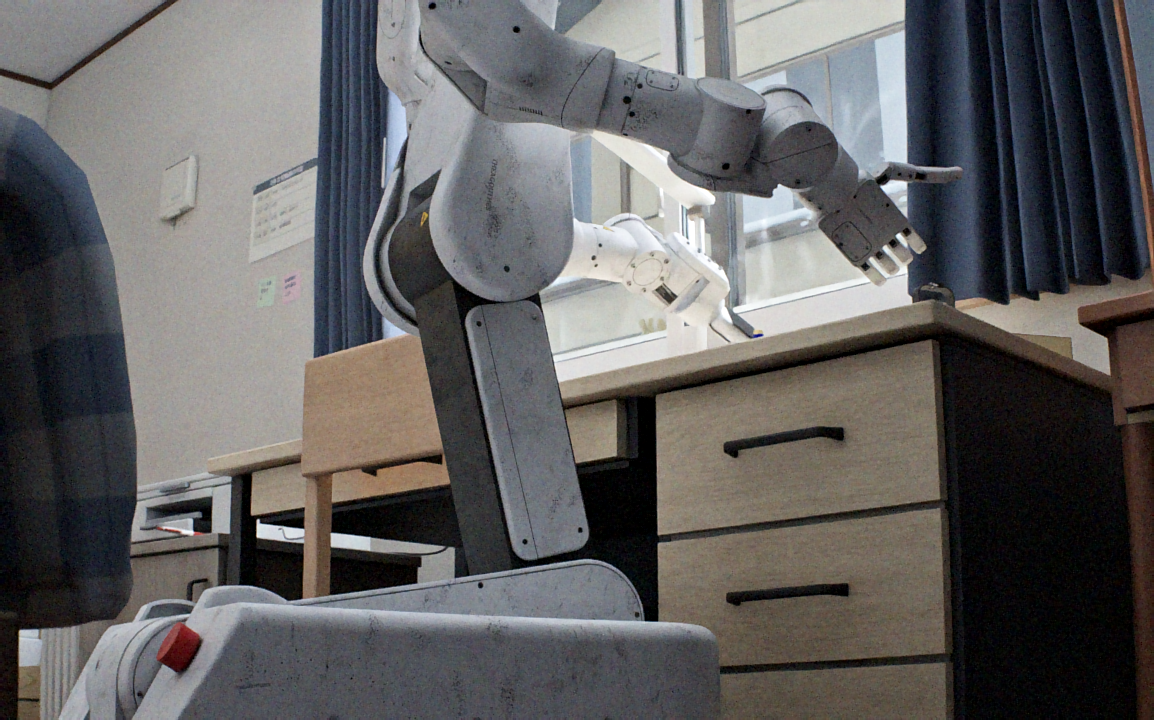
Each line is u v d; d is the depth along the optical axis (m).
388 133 3.074
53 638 3.701
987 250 2.128
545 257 1.523
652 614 2.112
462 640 1.226
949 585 1.509
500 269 1.492
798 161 1.460
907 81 2.170
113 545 0.683
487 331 1.532
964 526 1.526
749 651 1.659
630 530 2.481
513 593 1.442
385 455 2.032
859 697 1.547
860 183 1.522
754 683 1.647
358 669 1.172
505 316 1.547
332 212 3.247
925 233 2.126
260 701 1.123
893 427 1.575
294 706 1.136
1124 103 1.975
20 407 0.706
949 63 2.207
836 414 1.631
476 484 1.541
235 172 3.806
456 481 1.578
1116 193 2.002
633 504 2.183
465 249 1.475
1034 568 1.639
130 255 4.155
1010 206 2.101
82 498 0.677
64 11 4.306
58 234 0.676
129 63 4.400
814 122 1.438
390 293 1.631
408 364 2.030
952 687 1.486
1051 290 2.072
